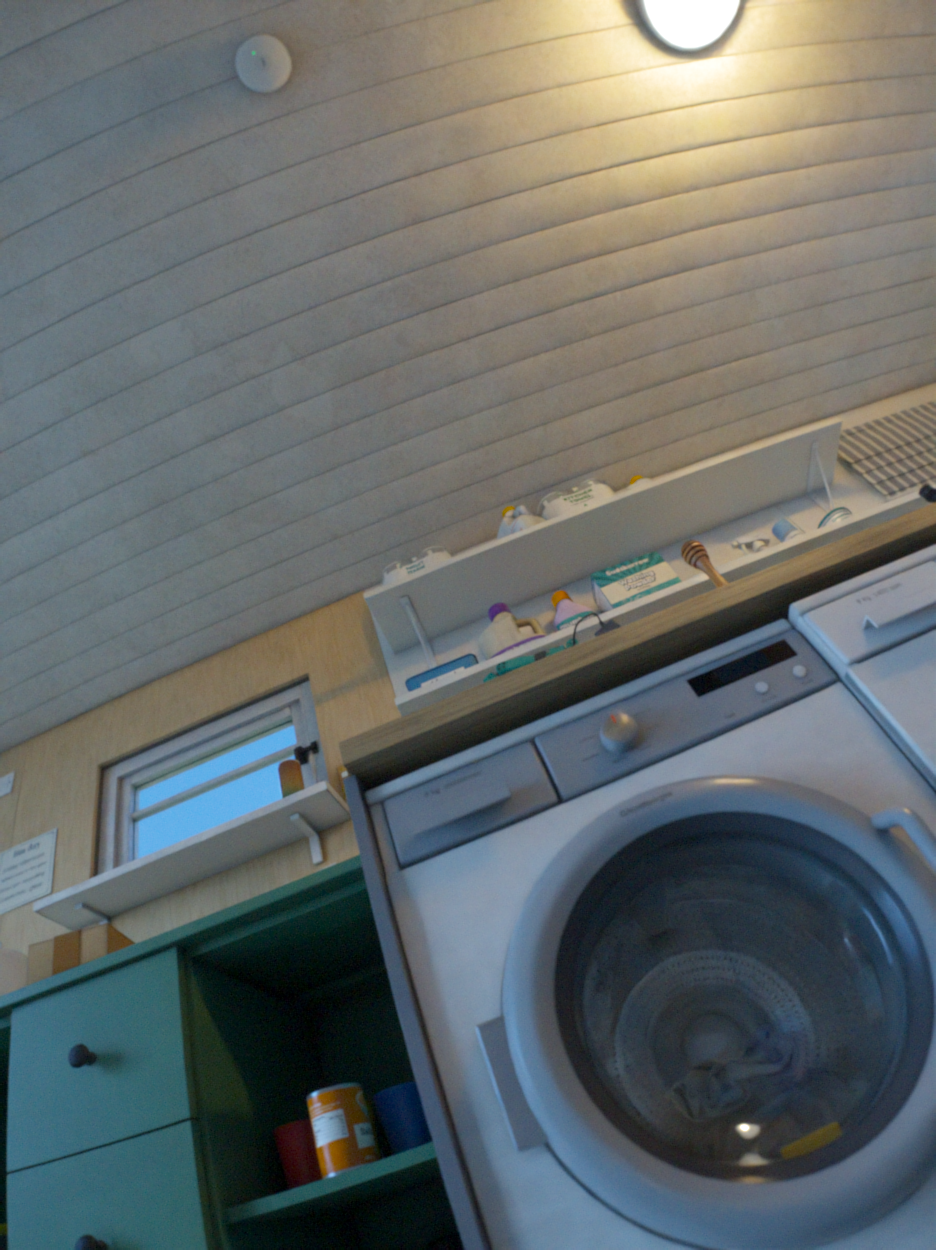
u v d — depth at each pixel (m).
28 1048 0.835
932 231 1.681
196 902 1.438
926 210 1.629
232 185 1.163
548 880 0.652
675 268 1.582
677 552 1.805
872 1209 0.433
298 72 1.054
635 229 1.483
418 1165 0.721
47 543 1.536
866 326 1.861
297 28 0.997
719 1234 0.446
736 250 1.588
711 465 1.663
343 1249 0.898
